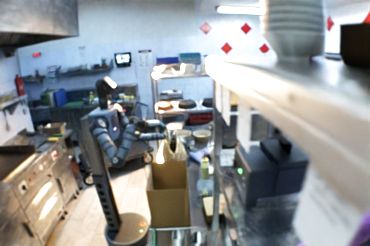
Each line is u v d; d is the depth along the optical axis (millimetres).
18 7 1055
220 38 4189
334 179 143
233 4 3043
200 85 4501
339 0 2136
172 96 4032
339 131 119
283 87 195
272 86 220
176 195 958
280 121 207
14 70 2143
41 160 1764
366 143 96
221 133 810
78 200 2463
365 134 96
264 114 249
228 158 814
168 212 992
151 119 4680
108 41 4036
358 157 104
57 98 3655
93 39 3990
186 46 4202
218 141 821
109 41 4038
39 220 1581
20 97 2027
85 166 2740
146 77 4359
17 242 1226
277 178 511
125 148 1186
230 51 4294
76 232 1948
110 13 3843
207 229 1004
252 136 824
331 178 147
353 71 269
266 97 239
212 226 996
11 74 2089
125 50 4132
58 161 2083
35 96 4267
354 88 131
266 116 243
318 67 301
